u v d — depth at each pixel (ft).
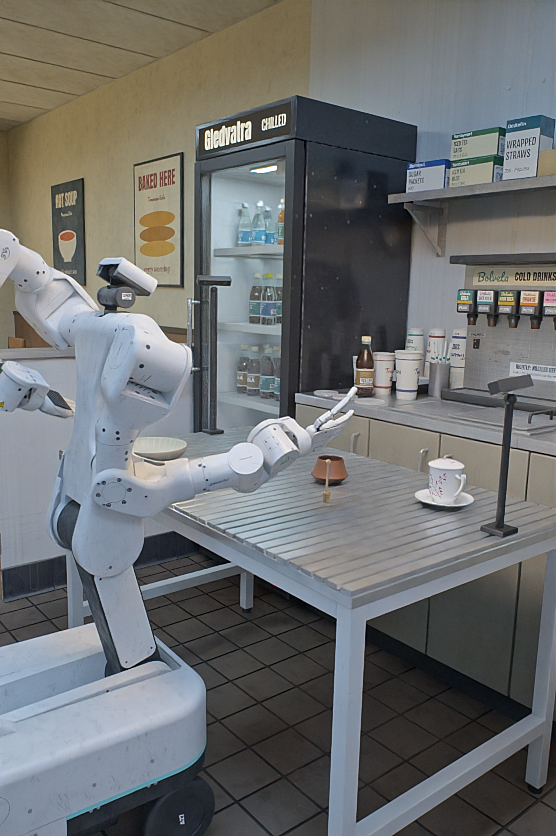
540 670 5.895
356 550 4.792
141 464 4.965
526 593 6.586
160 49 14.327
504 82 8.770
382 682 7.758
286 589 4.638
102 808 4.777
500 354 8.429
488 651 6.983
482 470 6.838
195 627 8.911
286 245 8.710
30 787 4.430
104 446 4.579
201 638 8.634
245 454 4.952
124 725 4.846
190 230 14.600
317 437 5.308
